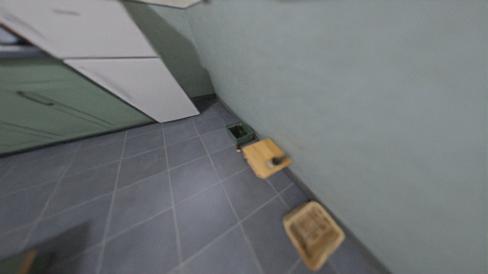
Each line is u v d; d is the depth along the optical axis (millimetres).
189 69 1320
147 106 1021
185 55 1183
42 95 676
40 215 641
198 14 742
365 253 572
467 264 255
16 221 615
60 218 636
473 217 209
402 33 169
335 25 225
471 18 129
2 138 756
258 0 335
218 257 564
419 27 156
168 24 939
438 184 224
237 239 617
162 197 746
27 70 574
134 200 723
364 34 201
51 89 668
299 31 287
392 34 177
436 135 194
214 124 1360
